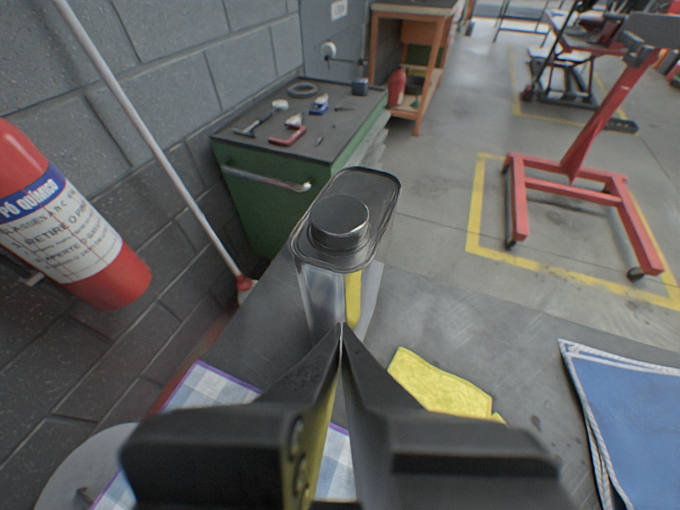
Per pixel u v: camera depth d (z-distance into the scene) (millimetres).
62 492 583
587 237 1649
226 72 918
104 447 639
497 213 1786
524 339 319
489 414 259
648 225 1725
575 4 2355
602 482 230
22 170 399
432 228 1689
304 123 957
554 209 1818
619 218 1766
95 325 752
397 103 2398
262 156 854
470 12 6156
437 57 3221
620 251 1577
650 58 1340
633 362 296
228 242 1209
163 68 718
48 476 742
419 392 270
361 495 72
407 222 1722
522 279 1442
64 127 563
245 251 1360
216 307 1270
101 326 769
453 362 302
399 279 374
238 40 923
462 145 2365
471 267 1493
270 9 1020
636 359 304
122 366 874
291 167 843
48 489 590
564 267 1497
